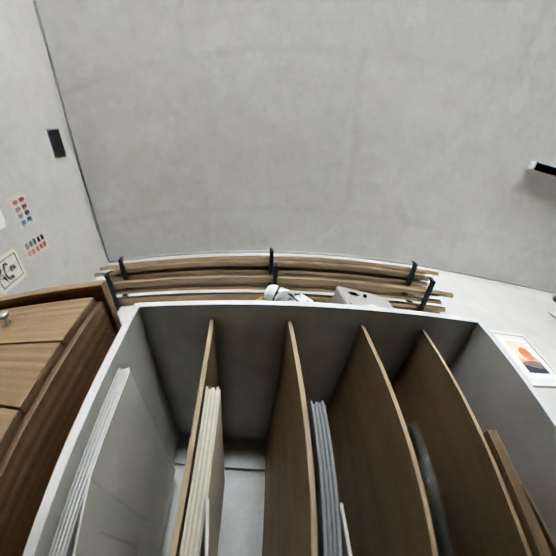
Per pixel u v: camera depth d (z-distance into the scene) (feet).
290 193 5.495
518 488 0.679
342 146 4.270
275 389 2.347
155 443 2.100
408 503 0.932
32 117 3.489
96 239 6.926
